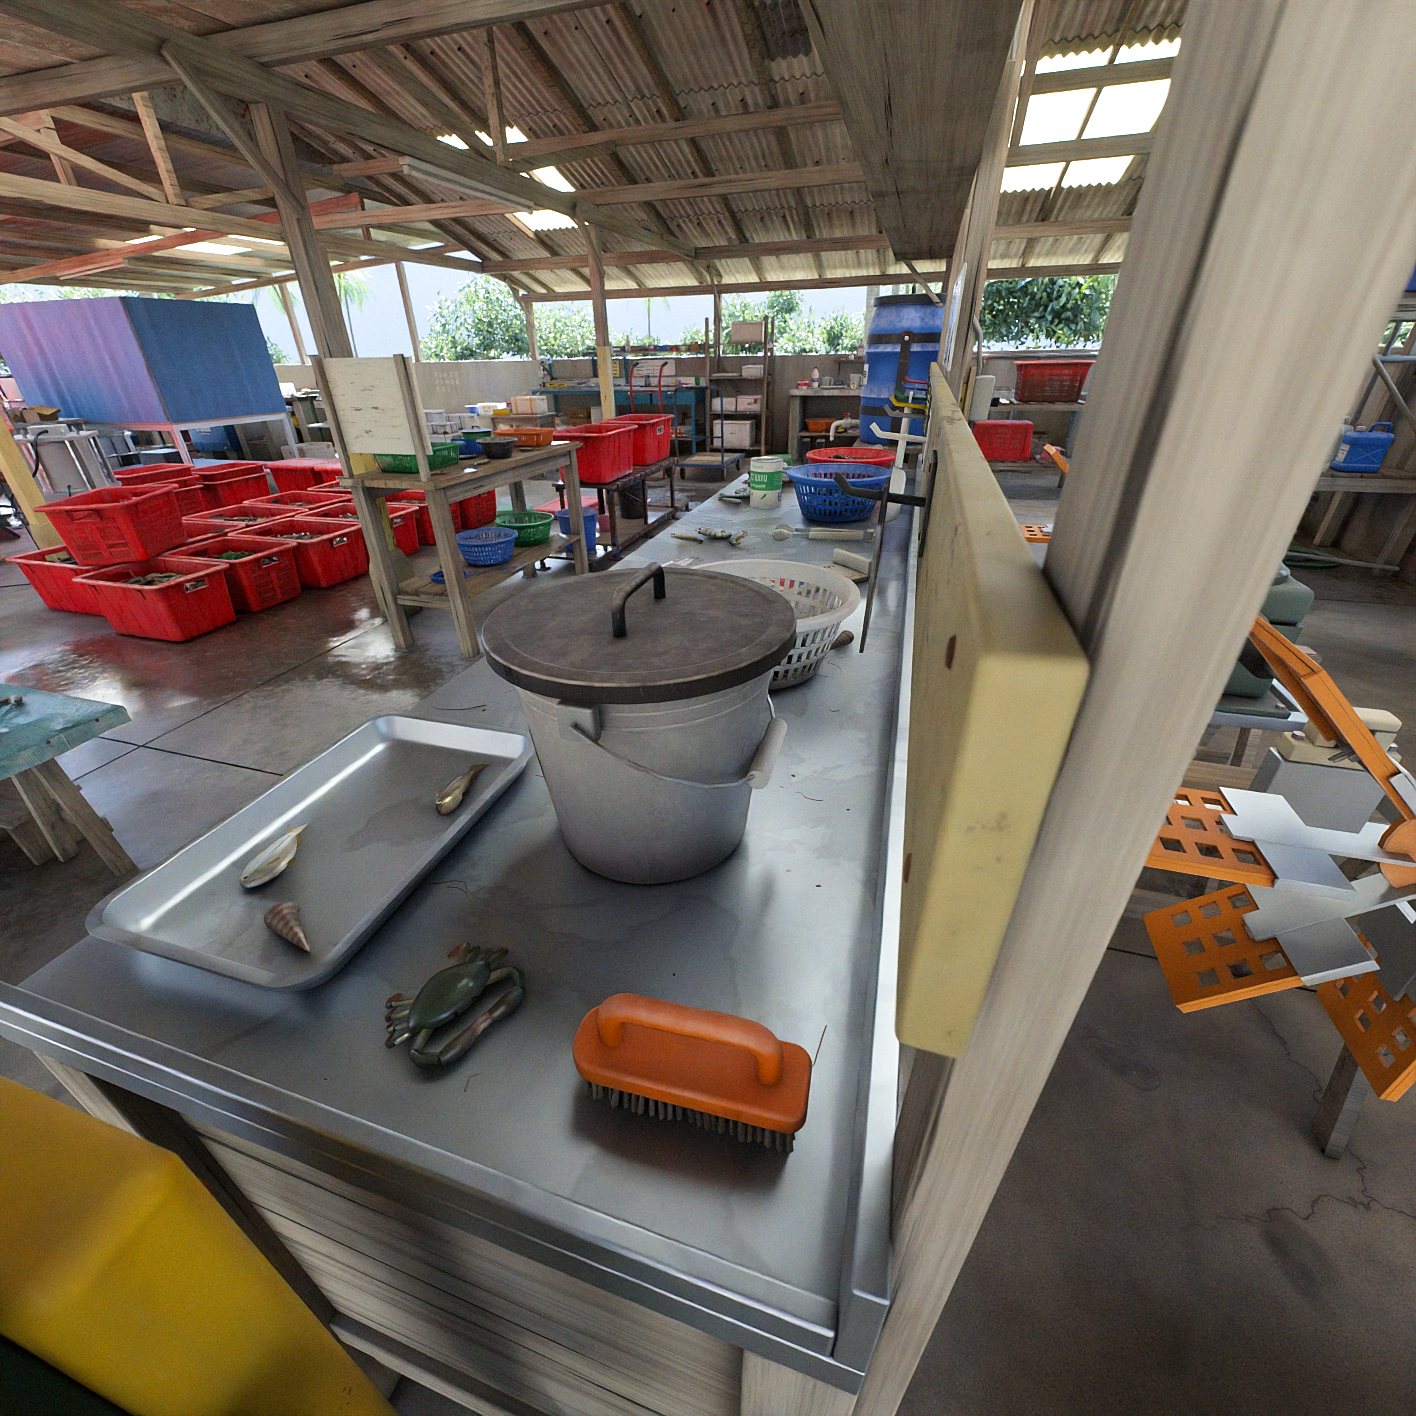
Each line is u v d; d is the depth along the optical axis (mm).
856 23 517
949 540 223
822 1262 331
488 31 3566
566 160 4464
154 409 5917
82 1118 219
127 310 5494
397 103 5026
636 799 502
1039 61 4176
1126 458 112
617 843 537
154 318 5696
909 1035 170
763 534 1629
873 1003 369
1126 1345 913
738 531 1661
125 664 3044
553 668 442
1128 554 117
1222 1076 1243
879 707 838
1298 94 85
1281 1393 868
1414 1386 871
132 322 5539
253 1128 399
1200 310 98
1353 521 4206
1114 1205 1061
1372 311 92
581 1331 485
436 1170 345
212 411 6263
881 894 456
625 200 4810
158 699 2721
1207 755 1664
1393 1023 746
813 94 4619
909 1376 328
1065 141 3948
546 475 7526
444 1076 420
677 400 8138
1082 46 4036
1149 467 110
